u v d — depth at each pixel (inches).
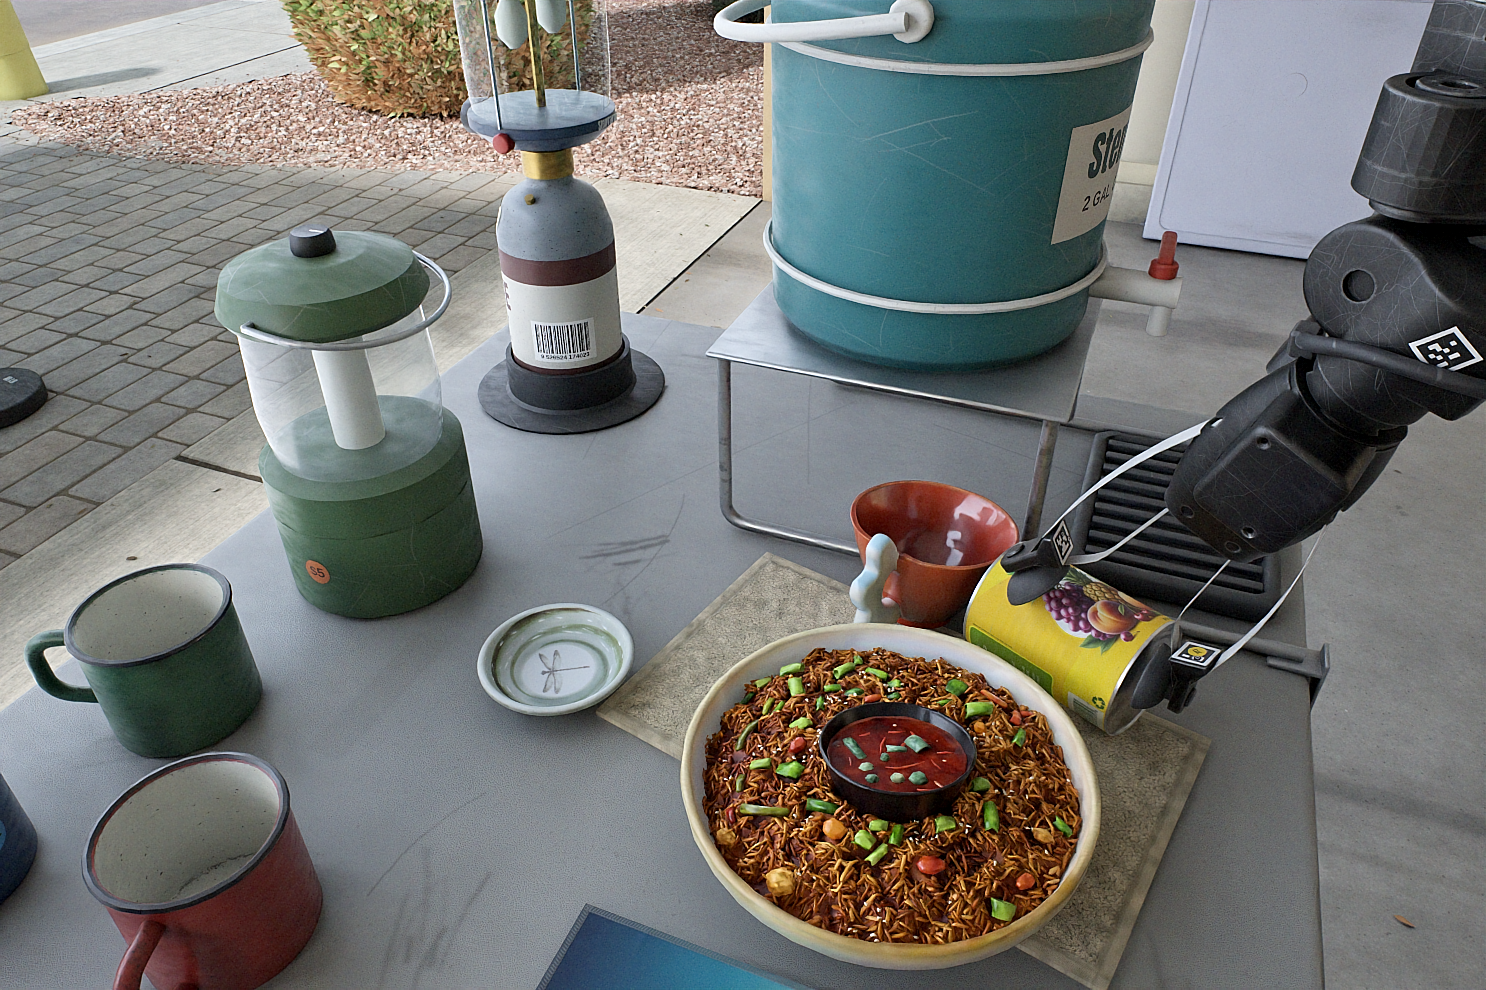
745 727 22.05
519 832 22.52
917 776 19.63
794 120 25.33
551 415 36.34
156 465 87.10
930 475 33.57
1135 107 124.72
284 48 210.65
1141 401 94.83
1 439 90.48
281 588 29.16
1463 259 14.46
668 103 176.47
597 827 22.62
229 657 24.12
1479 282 14.24
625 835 22.45
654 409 37.02
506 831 22.54
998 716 21.65
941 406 37.10
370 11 156.52
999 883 18.75
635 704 25.33
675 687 25.78
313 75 192.28
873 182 24.33
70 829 22.64
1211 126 117.85
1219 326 107.10
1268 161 117.19
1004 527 27.32
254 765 20.12
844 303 26.51
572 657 26.40
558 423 35.92
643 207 135.93
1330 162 115.03
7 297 114.20
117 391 97.42
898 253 25.03
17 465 87.14
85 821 22.81
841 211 25.22
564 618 27.13
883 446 34.98
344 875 21.68
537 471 33.85
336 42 160.44
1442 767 60.59
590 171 147.50
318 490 25.88
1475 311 13.87
